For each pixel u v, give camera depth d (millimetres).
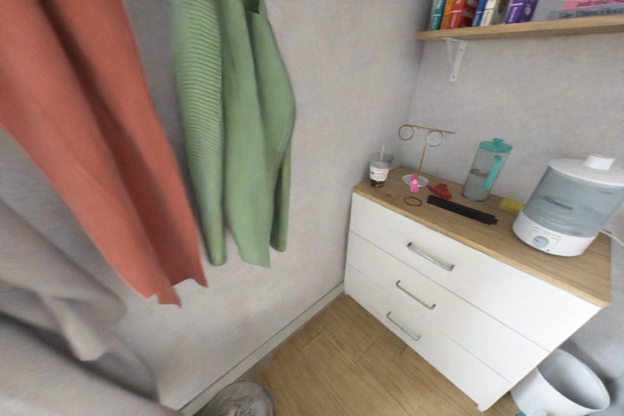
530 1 668
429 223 809
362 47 771
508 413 963
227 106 404
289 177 564
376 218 991
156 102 465
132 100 324
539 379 871
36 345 360
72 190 319
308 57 652
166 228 506
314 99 725
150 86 449
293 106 451
